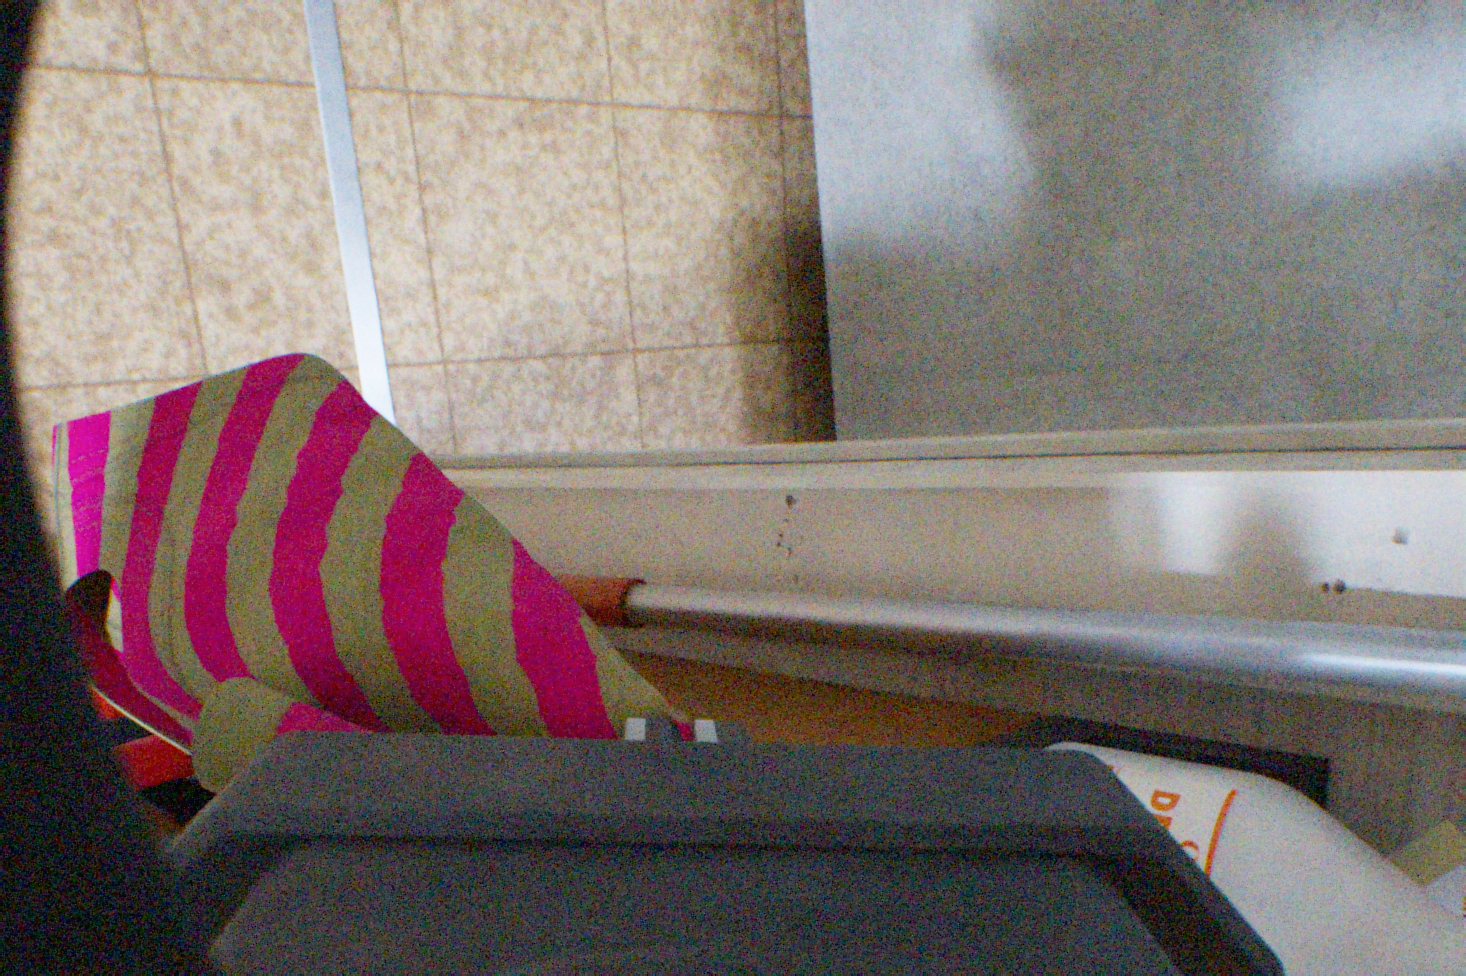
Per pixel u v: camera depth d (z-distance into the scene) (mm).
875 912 110
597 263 1432
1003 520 643
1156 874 123
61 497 343
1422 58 1124
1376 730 541
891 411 1548
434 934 104
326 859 117
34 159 1082
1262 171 1224
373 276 1280
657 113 1440
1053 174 1342
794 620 661
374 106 1246
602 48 1382
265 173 1198
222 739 206
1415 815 537
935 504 674
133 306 1152
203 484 306
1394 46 1132
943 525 672
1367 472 507
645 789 128
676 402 1536
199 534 292
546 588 239
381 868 115
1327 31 1157
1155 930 125
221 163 1172
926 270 1463
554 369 1425
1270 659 500
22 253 1091
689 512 833
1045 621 565
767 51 1513
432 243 1310
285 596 259
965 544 661
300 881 112
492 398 1386
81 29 1084
